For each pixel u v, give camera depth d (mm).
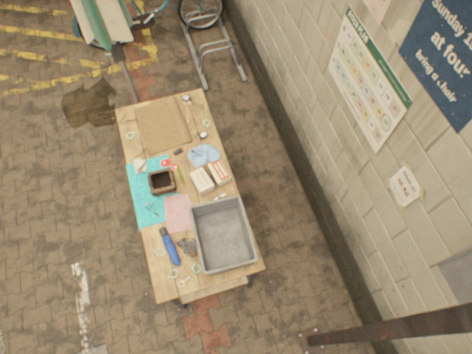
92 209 3023
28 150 3262
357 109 1850
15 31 3907
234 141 3334
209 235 2106
